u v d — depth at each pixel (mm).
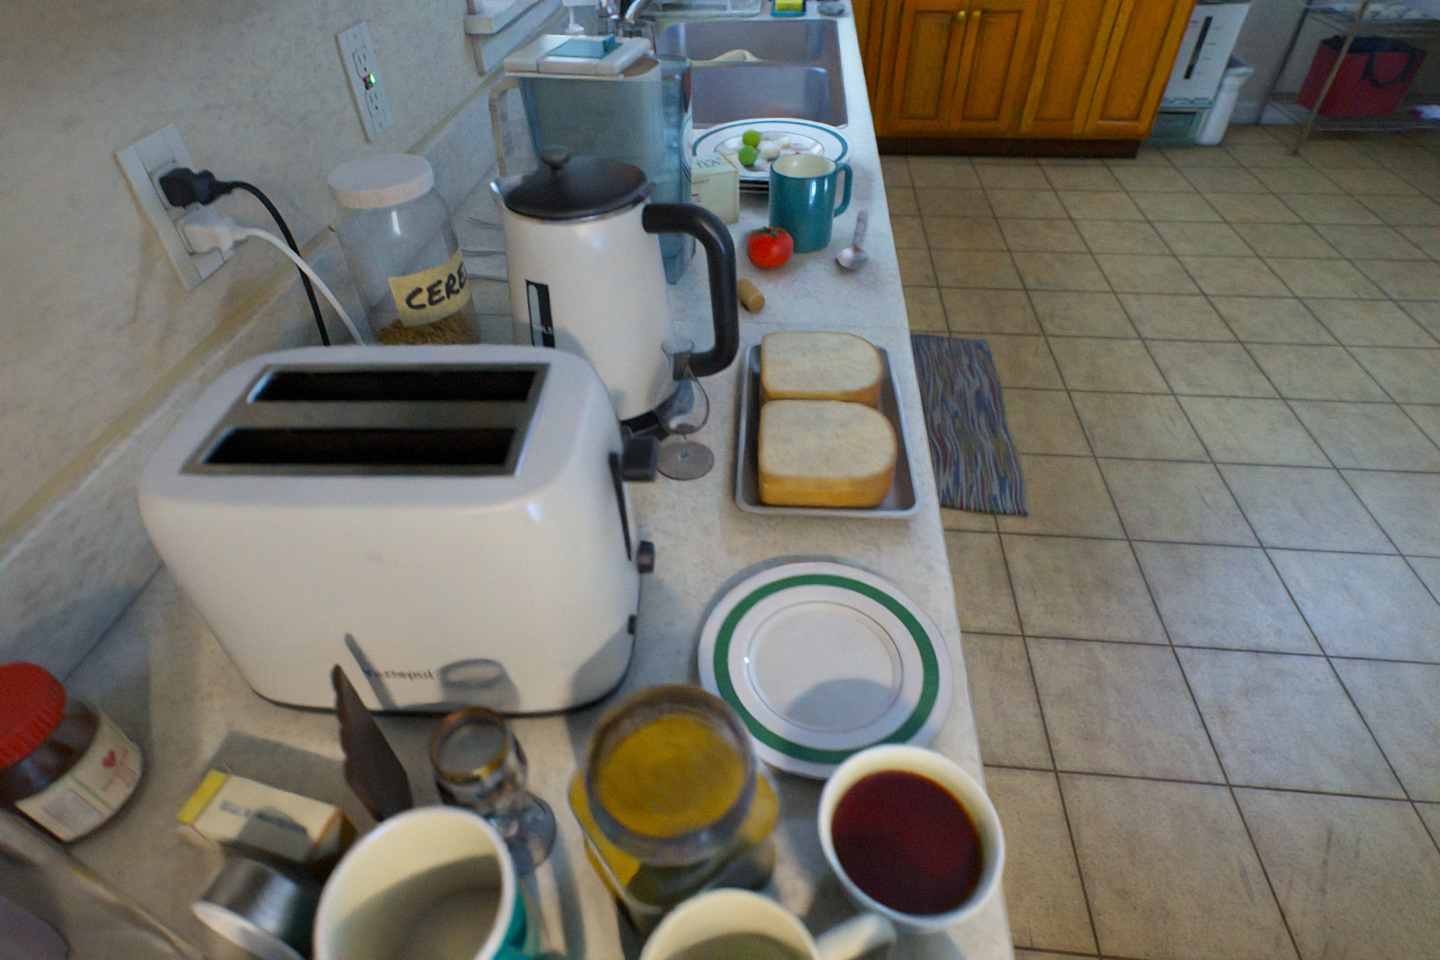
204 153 658
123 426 585
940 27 3247
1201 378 2293
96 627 555
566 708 490
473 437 430
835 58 1652
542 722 501
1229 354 2382
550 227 580
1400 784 1366
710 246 605
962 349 2429
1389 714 1467
